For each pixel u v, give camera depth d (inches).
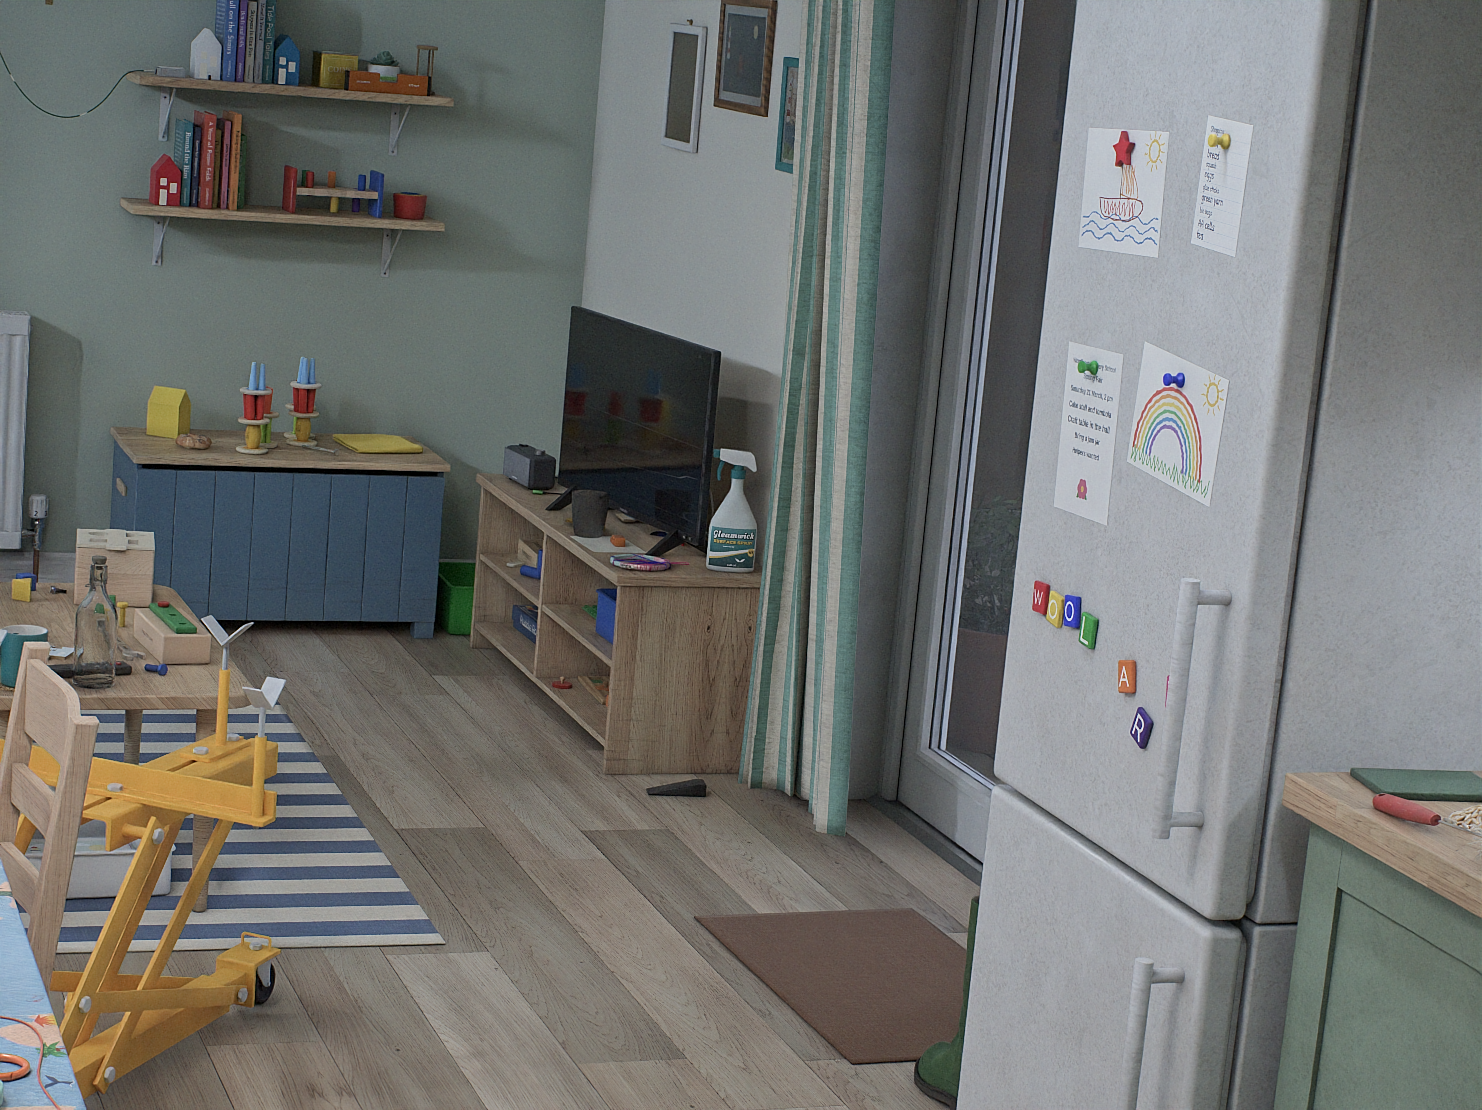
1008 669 150.69
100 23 289.47
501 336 310.24
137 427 298.22
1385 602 130.48
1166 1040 134.32
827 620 233.52
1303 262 125.40
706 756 255.37
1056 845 145.20
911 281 243.37
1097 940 140.91
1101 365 141.46
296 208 298.61
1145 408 137.19
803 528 240.60
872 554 247.48
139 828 166.15
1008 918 150.20
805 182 237.06
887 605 248.98
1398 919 123.51
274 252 300.18
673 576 250.33
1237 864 130.78
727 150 270.38
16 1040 101.73
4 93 287.80
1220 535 130.45
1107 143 141.23
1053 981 145.26
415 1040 186.73
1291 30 125.40
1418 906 122.12
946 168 240.70
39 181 290.73
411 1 299.44
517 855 227.43
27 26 287.18
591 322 272.67
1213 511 131.07
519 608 291.40
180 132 290.43
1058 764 145.14
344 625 299.31
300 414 294.78
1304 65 124.36
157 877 178.42
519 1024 191.19
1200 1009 131.86
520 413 312.77
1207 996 131.75
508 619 295.07
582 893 219.49
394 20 299.27
